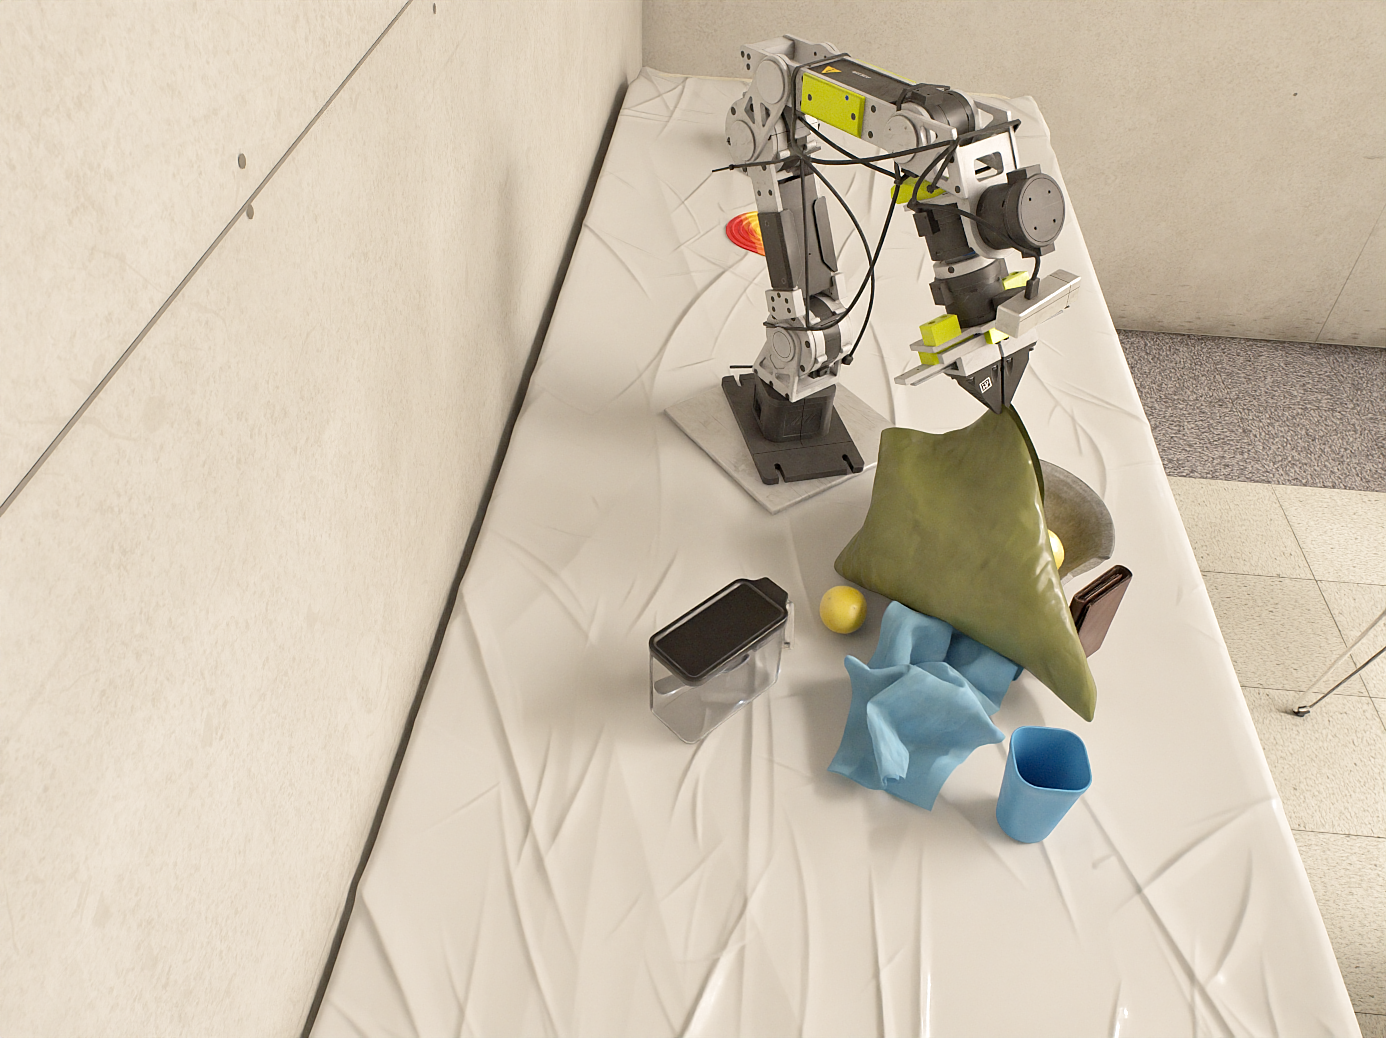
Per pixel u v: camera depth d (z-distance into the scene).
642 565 1.199
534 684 1.074
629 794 0.986
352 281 0.802
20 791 0.462
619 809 0.975
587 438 1.355
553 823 0.963
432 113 0.963
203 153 0.573
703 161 1.932
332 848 0.855
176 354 0.561
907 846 0.957
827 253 1.216
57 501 0.472
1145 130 2.557
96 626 0.509
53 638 0.477
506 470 1.288
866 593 1.178
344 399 0.804
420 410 0.998
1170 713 1.068
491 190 1.199
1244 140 2.553
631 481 1.300
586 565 1.195
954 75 2.507
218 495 0.619
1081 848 0.961
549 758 1.012
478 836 0.950
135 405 0.527
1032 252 0.936
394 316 0.903
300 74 0.684
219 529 0.624
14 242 0.432
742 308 1.586
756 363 1.309
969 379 1.040
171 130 0.540
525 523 1.232
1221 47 2.416
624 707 1.058
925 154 0.960
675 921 0.900
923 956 0.885
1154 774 1.019
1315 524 2.381
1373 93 2.456
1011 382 1.068
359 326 0.824
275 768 0.731
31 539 0.457
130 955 0.563
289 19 0.662
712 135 2.011
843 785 1.001
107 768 0.528
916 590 1.073
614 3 2.023
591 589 1.170
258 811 0.709
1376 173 2.580
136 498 0.534
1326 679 2.064
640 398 1.420
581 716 1.048
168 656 0.578
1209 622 1.143
